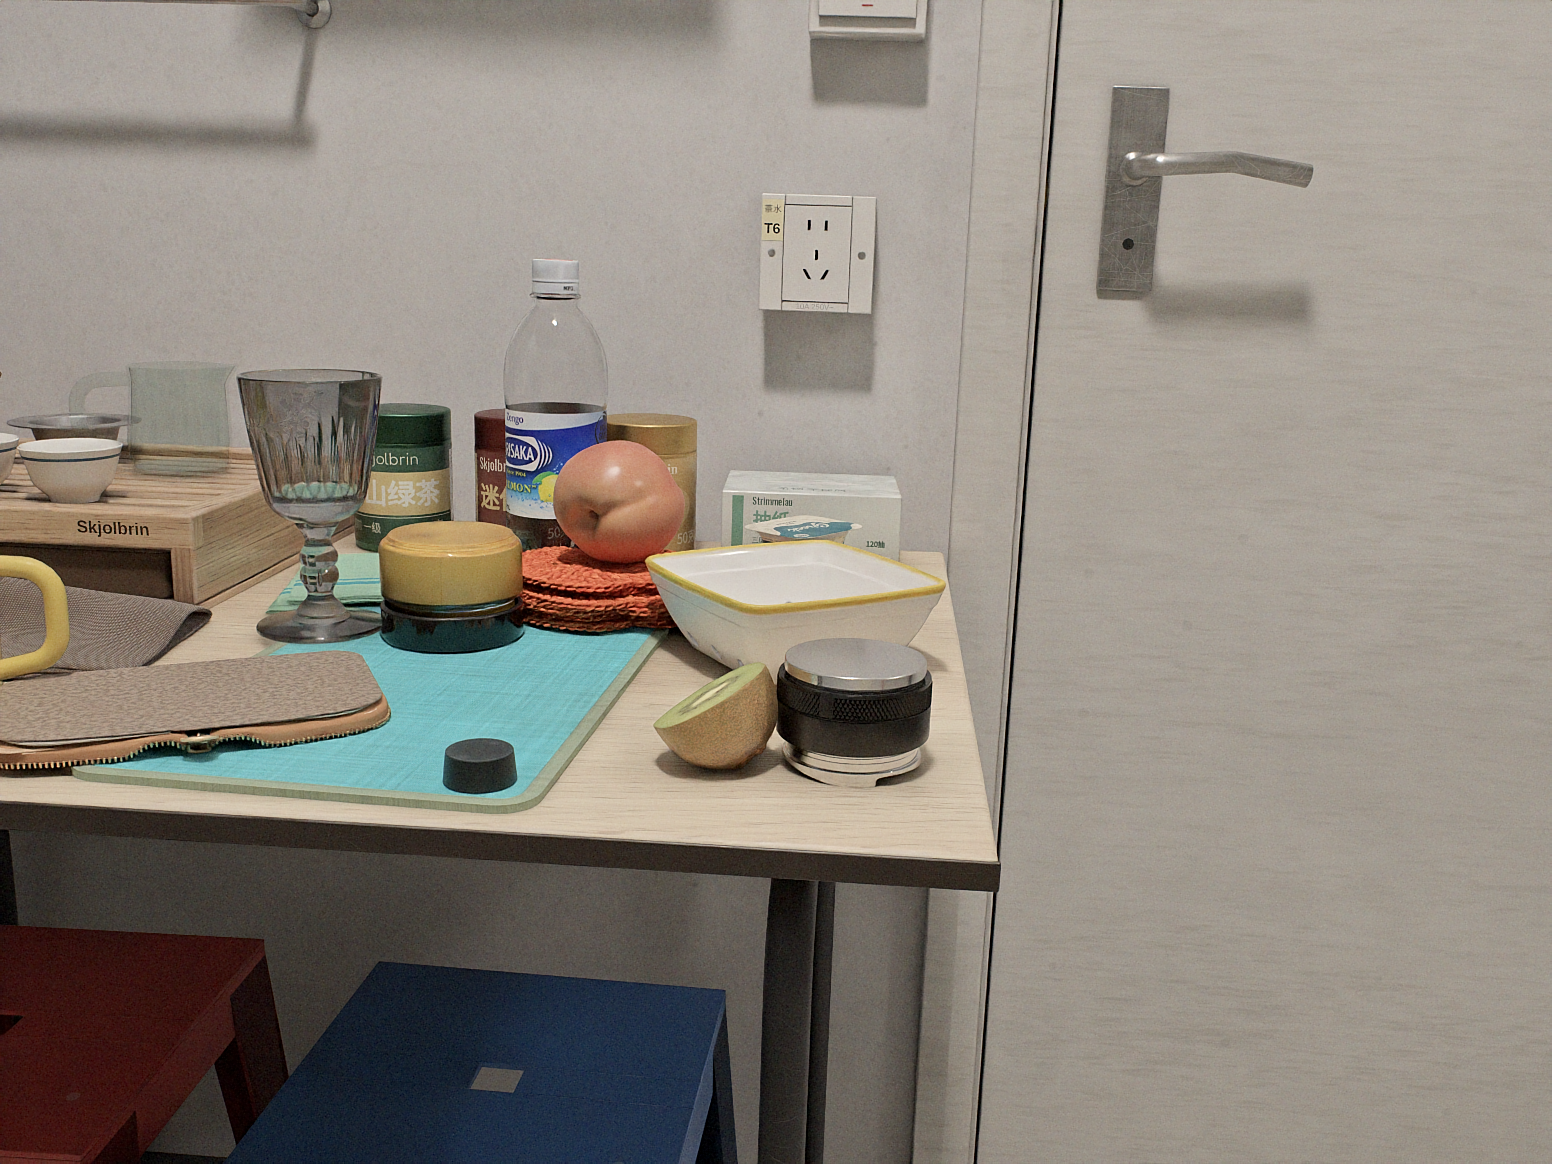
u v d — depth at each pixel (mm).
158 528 851
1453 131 1031
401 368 1129
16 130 1108
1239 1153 1237
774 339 1101
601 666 773
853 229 1042
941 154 1060
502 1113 823
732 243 1086
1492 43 1015
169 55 1086
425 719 679
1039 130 1040
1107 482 1109
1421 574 1107
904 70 1048
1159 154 993
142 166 1107
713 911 1219
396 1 1064
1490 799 1145
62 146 1108
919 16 1010
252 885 1247
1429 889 1167
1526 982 1180
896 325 1091
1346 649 1126
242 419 1149
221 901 1253
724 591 844
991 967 1215
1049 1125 1245
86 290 1134
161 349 1140
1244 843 1170
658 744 668
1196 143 1046
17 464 1042
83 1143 784
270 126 1093
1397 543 1103
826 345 1099
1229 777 1158
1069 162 1056
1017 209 1053
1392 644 1122
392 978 968
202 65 1086
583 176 1083
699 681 766
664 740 631
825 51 1049
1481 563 1102
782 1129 630
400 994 948
